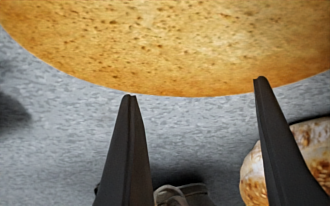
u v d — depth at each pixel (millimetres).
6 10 185
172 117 262
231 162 310
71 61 213
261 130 137
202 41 201
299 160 127
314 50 206
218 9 185
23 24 192
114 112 257
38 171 321
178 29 195
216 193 355
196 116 261
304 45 204
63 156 302
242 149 294
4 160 307
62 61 212
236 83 228
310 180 123
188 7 184
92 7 184
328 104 251
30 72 226
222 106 253
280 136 132
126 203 127
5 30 195
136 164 138
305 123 258
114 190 129
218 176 329
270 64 215
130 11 186
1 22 191
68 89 238
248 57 211
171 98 246
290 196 121
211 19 190
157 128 272
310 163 254
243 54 209
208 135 279
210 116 261
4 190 350
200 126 270
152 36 199
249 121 266
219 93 235
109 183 131
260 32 197
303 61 213
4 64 221
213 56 210
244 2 182
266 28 195
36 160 307
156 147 292
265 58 211
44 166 314
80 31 196
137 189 136
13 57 216
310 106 253
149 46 204
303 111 257
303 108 255
